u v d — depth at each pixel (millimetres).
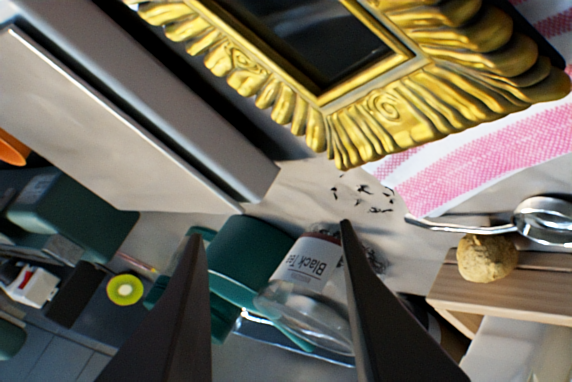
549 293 372
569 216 326
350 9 215
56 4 339
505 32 197
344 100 270
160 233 759
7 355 604
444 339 561
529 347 383
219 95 400
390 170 330
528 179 334
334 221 496
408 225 445
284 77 272
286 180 468
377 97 256
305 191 471
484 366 394
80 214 633
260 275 549
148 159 408
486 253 375
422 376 163
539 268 388
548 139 267
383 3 207
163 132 386
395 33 219
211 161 400
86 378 1220
